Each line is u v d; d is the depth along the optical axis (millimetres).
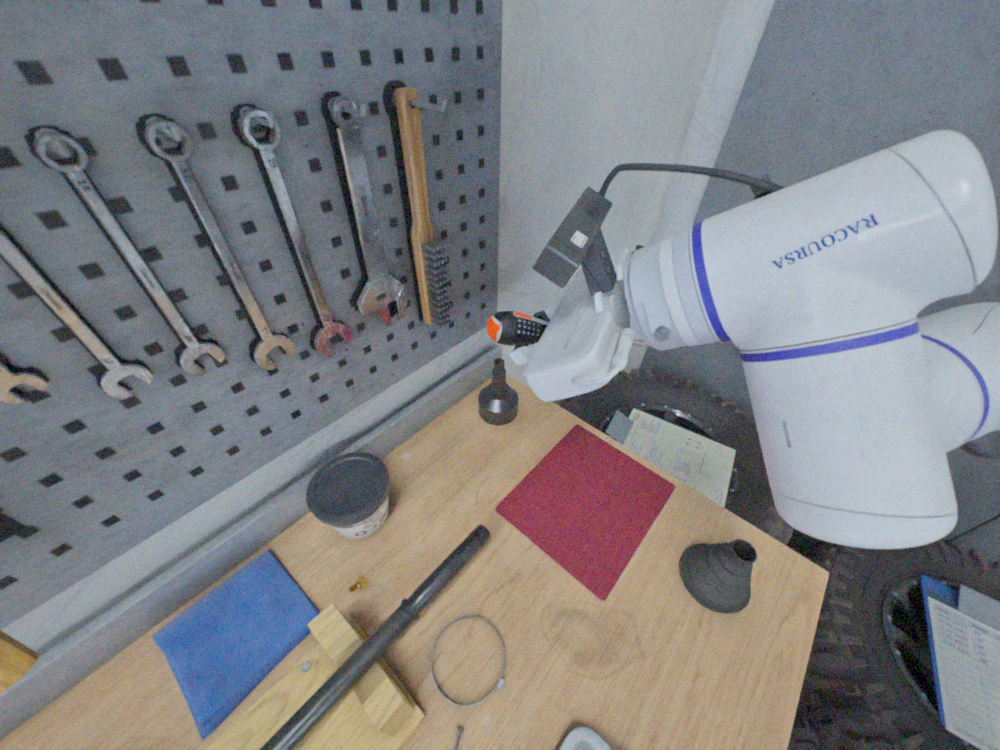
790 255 244
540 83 550
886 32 714
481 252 604
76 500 348
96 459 345
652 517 576
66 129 246
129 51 250
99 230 278
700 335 303
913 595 936
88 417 326
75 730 393
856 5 721
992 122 688
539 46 517
